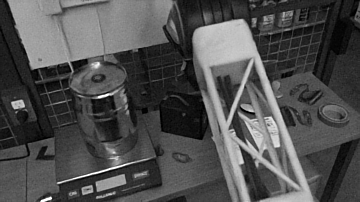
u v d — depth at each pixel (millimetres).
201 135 1162
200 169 1081
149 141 1099
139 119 1182
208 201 1422
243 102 1332
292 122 1221
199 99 1152
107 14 1037
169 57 1668
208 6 504
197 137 1174
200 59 489
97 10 997
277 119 451
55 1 889
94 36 1065
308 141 1164
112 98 915
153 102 1346
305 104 1313
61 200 973
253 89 550
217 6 505
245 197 413
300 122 1237
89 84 933
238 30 500
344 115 1246
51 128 1236
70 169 1020
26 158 1140
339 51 1433
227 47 489
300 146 1147
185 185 1036
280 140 462
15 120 1103
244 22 508
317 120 1243
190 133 1173
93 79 946
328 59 1519
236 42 492
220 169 1079
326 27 1431
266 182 1453
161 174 1070
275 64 1603
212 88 468
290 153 434
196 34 501
